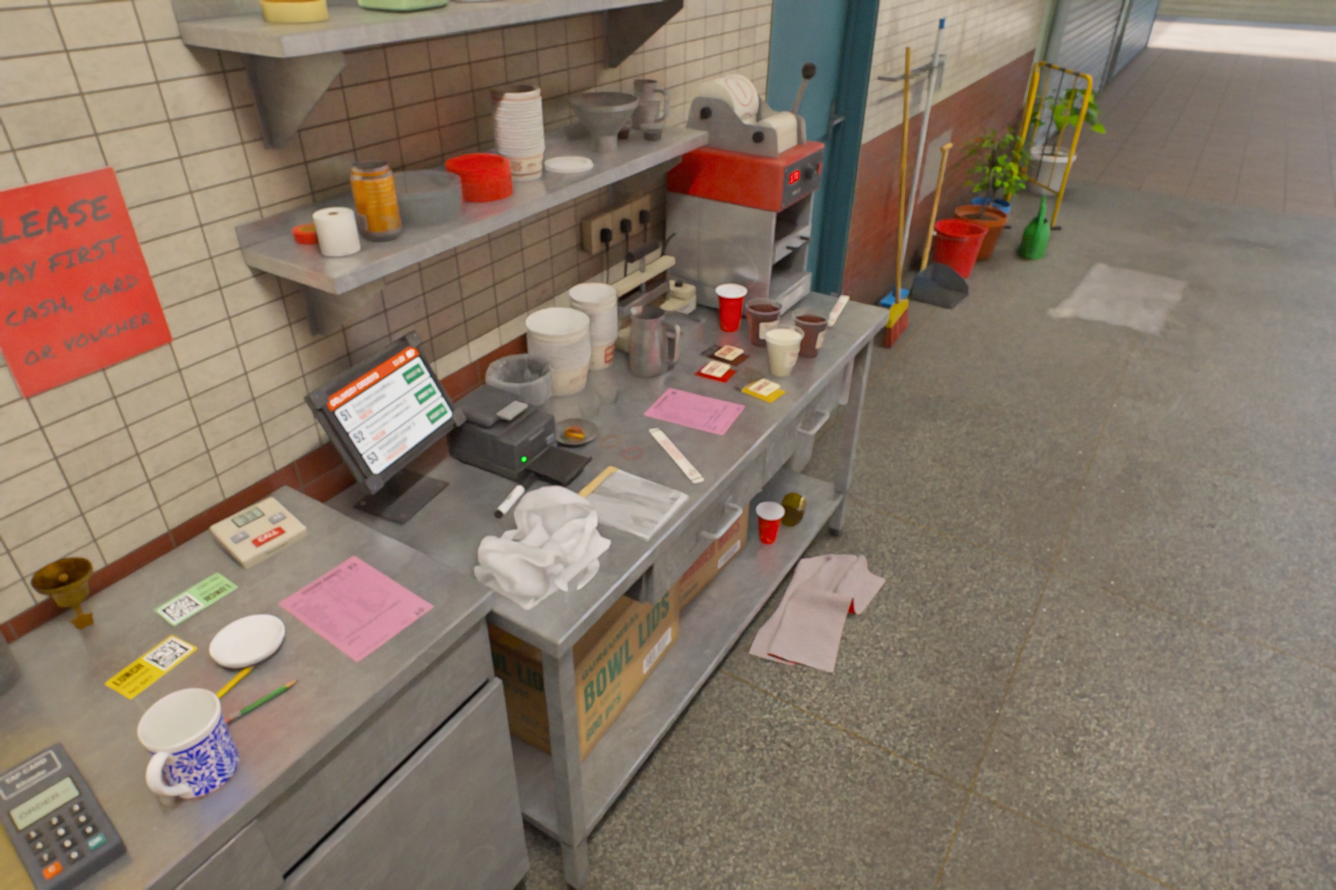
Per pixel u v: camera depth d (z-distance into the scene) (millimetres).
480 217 1450
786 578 2593
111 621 1215
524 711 1796
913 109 3969
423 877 1353
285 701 1097
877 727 2129
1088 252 5016
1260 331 4109
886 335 3925
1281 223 5490
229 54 1212
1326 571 2640
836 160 3560
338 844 1143
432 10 1280
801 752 2065
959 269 4596
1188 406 3495
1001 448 3217
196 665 1147
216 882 974
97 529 1257
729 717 2152
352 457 1404
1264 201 5890
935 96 4205
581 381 1933
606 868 1815
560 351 1852
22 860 888
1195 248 5086
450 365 1800
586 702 1757
